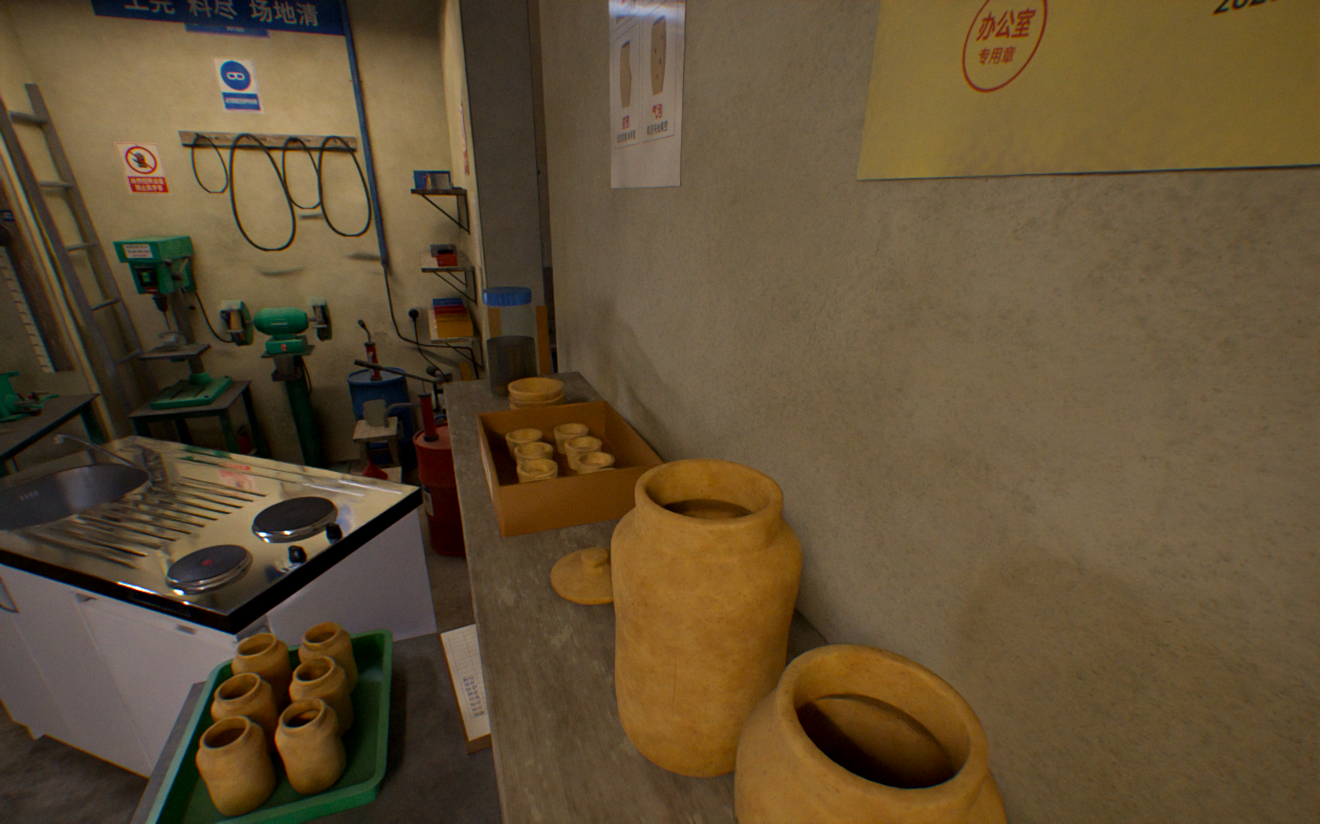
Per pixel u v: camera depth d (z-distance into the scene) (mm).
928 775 208
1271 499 169
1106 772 225
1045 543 237
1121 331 201
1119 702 217
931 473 289
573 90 806
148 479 1790
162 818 800
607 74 666
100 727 1629
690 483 304
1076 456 221
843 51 309
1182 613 194
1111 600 215
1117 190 196
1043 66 213
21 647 1599
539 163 3603
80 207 2916
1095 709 226
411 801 869
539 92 3461
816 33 327
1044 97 214
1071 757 238
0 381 2507
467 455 664
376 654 1140
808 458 386
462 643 1170
